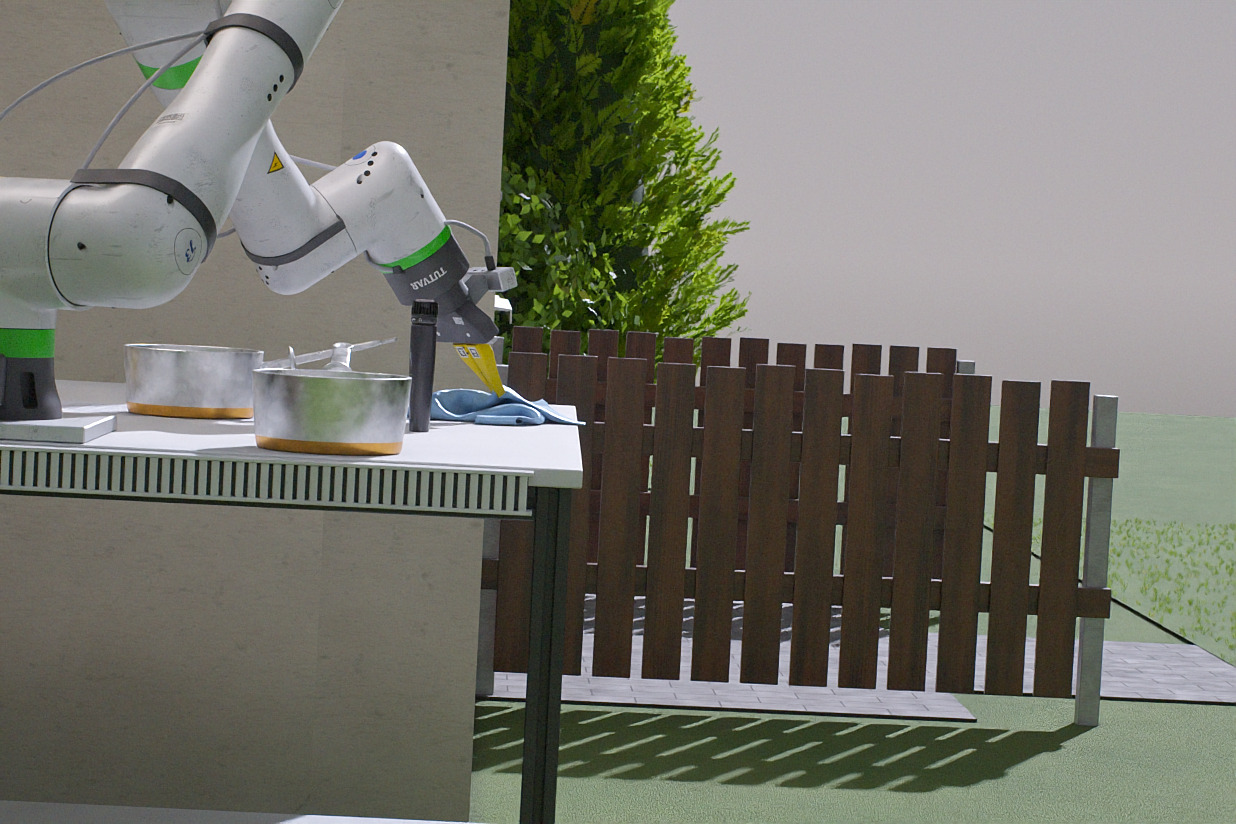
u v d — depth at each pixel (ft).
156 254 10.673
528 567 24.341
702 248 58.687
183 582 16.486
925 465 24.425
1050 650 24.543
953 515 24.455
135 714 16.512
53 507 16.437
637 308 58.401
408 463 10.752
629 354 31.901
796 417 32.005
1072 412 24.450
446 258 12.993
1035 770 22.418
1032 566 37.754
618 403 24.302
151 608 16.486
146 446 10.817
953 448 24.427
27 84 16.315
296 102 16.376
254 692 16.532
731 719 24.109
